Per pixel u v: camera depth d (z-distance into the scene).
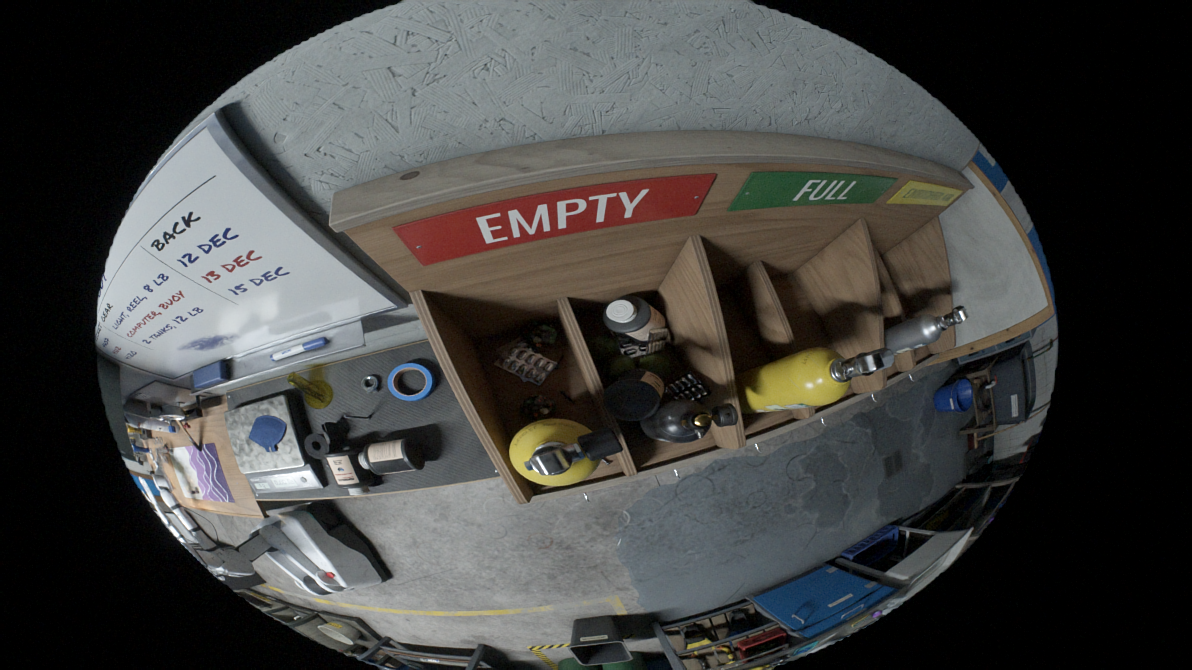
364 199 0.291
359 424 0.772
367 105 0.200
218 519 1.324
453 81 0.205
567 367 0.782
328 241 0.361
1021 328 0.418
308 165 0.245
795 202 0.459
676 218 0.461
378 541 1.440
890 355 0.400
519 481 0.609
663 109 0.294
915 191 0.445
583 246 0.488
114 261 0.129
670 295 0.698
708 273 0.545
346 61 0.132
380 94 0.193
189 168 0.139
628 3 0.120
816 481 1.574
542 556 1.457
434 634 1.186
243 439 0.689
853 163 0.345
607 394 0.621
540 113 0.276
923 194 0.459
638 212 0.421
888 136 0.332
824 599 0.909
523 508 1.547
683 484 1.591
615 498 1.571
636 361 0.788
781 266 0.786
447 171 0.301
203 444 0.746
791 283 0.860
